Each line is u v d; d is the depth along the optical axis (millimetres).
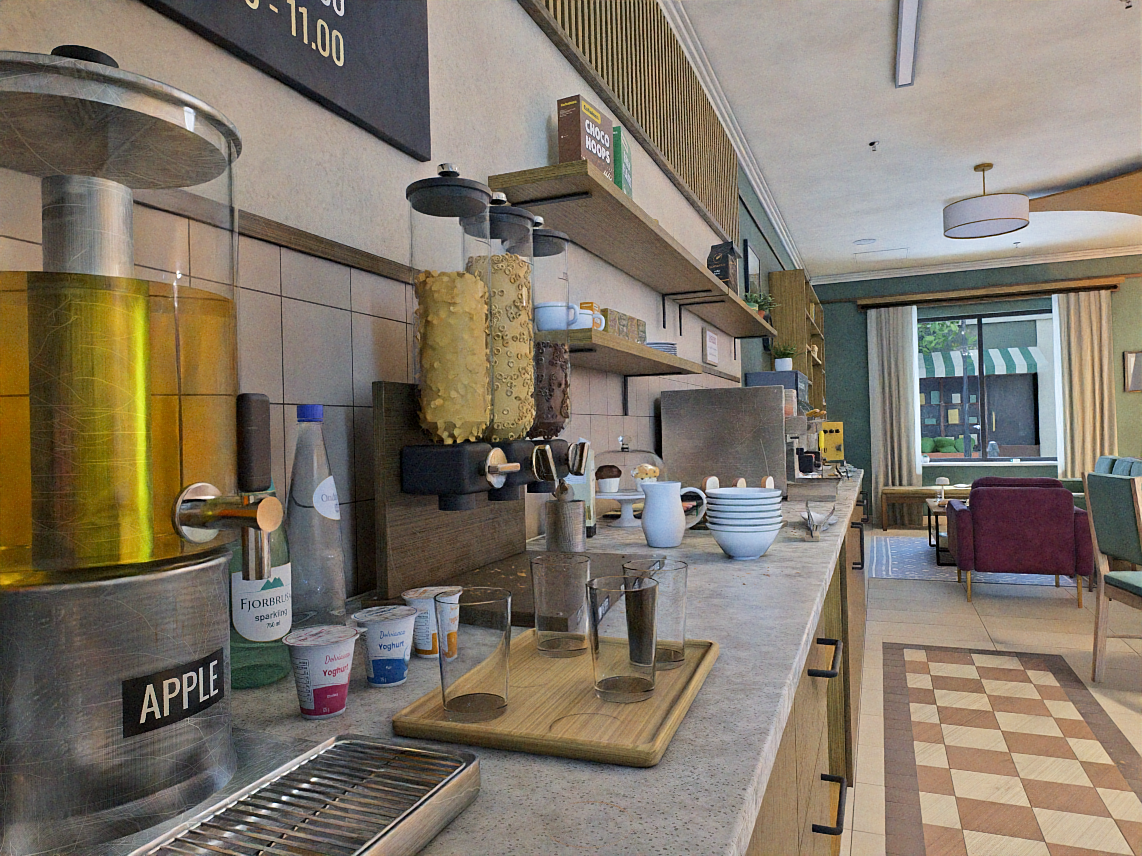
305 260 1095
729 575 1281
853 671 2431
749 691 714
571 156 1862
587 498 1788
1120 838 2064
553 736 581
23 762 441
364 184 1251
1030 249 7816
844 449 8866
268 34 1027
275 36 1039
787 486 2532
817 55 3605
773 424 2531
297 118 1109
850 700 2179
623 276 2527
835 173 5299
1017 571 4663
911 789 2372
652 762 555
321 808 455
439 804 469
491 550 1349
